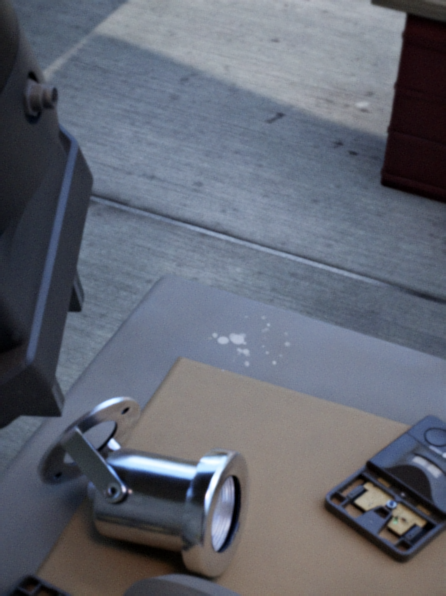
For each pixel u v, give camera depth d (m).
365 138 2.730
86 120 2.725
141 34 3.053
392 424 0.973
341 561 0.864
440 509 0.885
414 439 0.940
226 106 2.804
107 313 2.220
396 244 2.429
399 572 0.859
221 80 2.896
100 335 2.172
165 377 1.000
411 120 2.470
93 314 2.215
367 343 1.047
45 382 0.428
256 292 2.289
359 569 0.859
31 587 0.832
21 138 0.362
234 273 2.330
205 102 2.813
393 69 2.985
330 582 0.849
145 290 2.276
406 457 0.919
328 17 3.183
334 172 2.617
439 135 2.464
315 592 0.842
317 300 2.281
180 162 2.614
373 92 2.892
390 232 2.460
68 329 2.180
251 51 3.015
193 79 2.892
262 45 3.043
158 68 2.924
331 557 0.866
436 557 0.871
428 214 2.516
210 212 2.479
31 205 0.419
